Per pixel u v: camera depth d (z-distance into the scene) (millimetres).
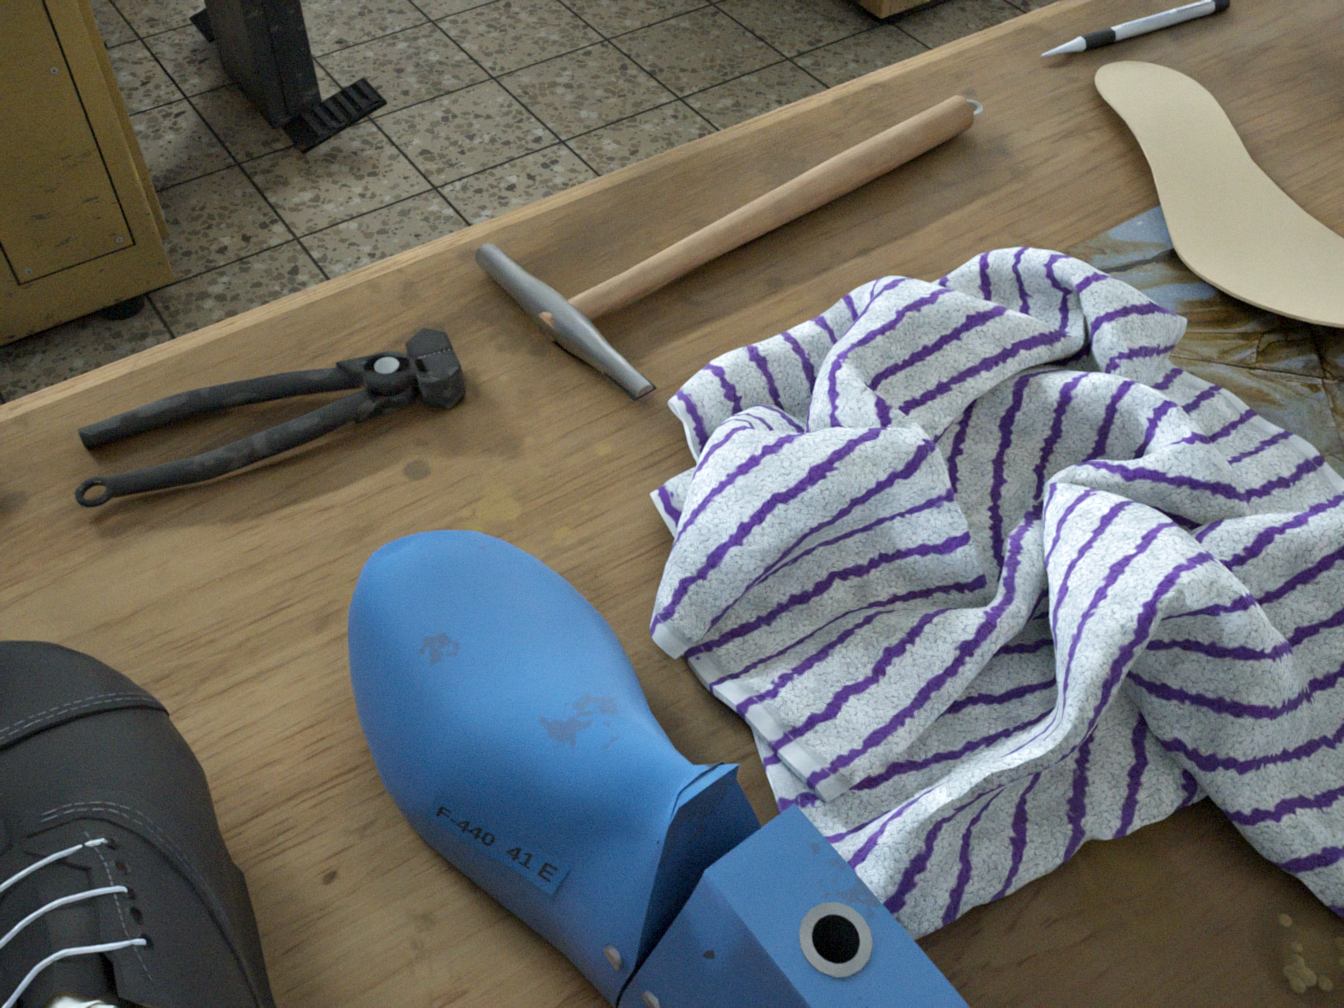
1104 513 458
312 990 402
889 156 671
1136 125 696
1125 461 495
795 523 467
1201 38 779
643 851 352
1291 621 469
